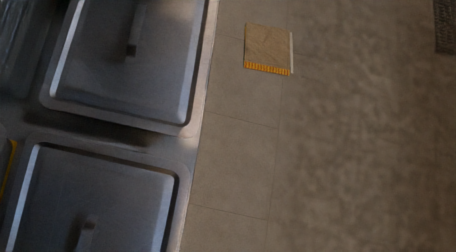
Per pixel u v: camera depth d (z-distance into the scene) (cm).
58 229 25.3
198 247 50.6
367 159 54.1
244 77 57.1
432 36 60.1
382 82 57.5
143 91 27.9
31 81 35.1
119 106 27.9
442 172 53.8
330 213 51.9
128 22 29.4
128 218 25.6
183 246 50.6
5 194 32.4
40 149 27.2
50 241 25.1
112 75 28.2
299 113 55.8
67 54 29.2
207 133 54.7
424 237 51.2
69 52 29.2
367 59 58.6
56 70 28.3
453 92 57.4
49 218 25.5
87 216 25.4
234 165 53.5
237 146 54.3
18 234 25.6
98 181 26.2
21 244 25.0
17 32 36.5
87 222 25.0
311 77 57.4
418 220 51.8
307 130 55.1
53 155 26.7
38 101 34.6
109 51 28.7
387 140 55.0
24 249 24.9
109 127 34.1
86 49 28.7
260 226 51.4
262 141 54.5
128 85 28.0
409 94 57.1
